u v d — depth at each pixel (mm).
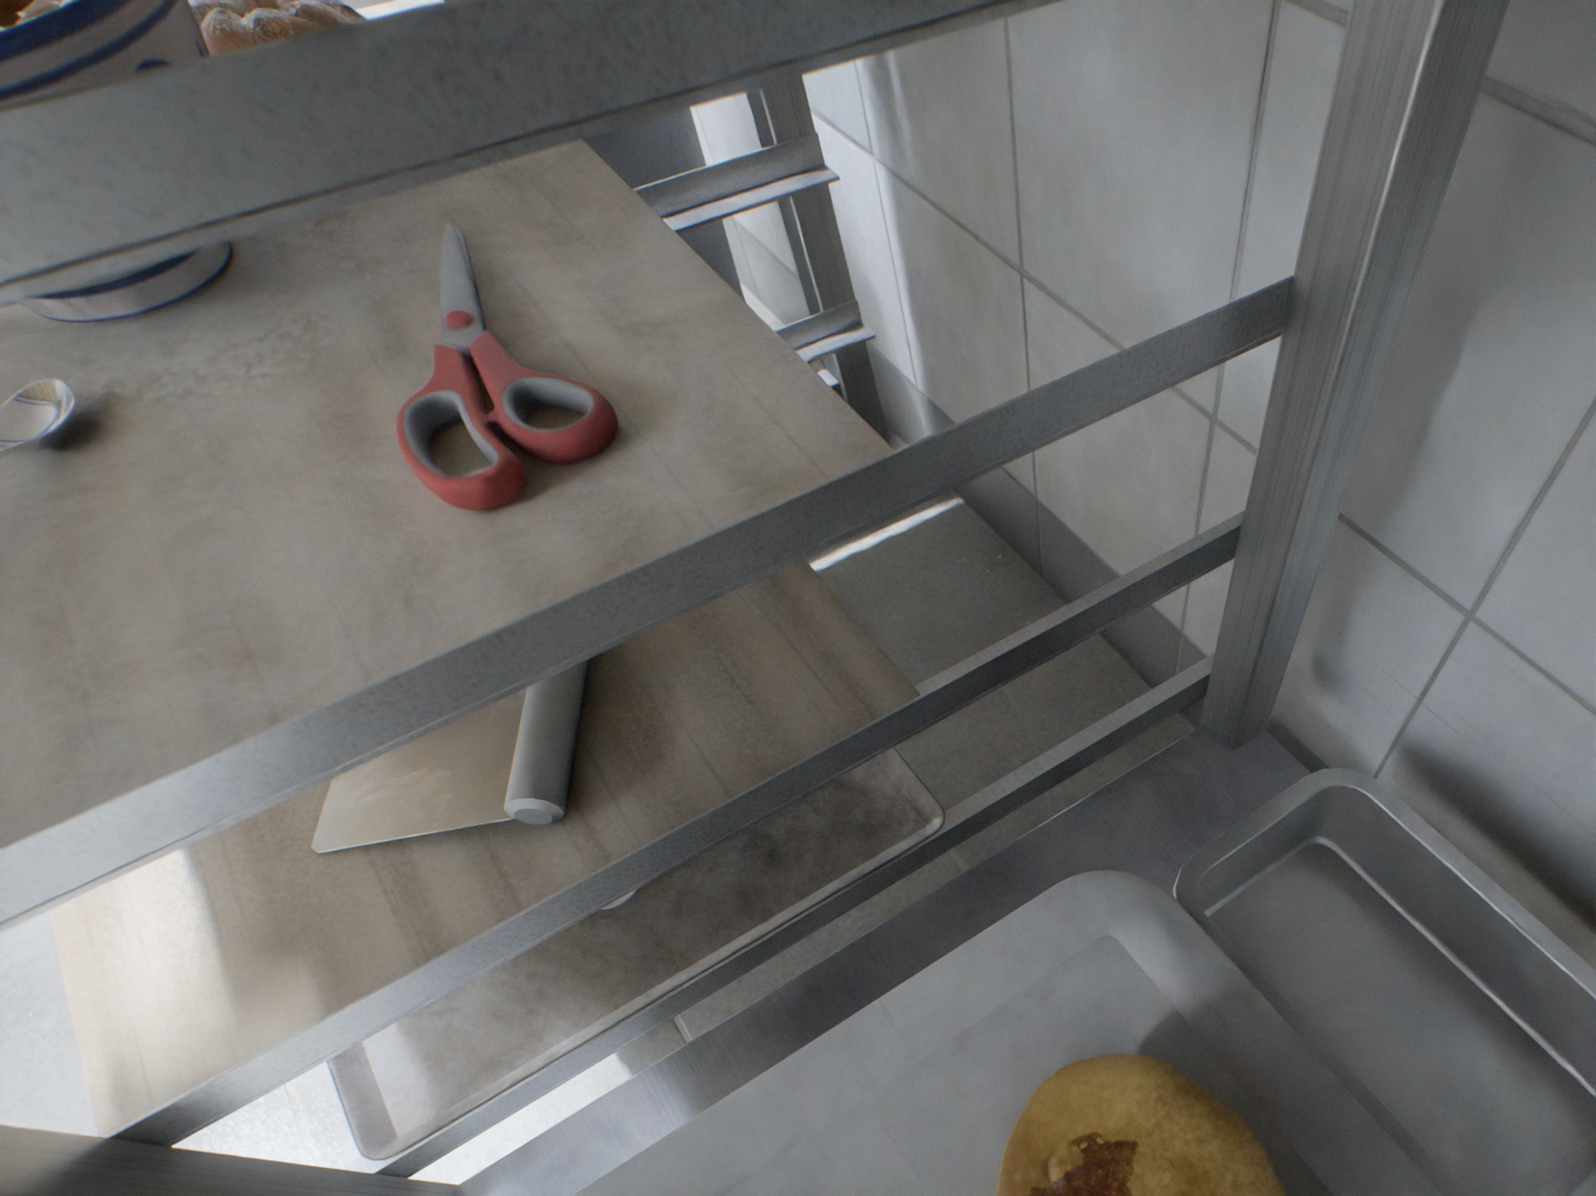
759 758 381
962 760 789
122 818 221
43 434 282
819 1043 307
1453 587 465
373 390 308
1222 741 587
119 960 334
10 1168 259
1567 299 338
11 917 223
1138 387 325
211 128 147
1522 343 362
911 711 390
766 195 634
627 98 177
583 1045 435
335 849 355
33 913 225
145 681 245
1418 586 484
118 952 336
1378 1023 491
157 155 146
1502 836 545
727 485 285
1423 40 248
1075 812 561
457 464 290
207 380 311
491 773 365
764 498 283
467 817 356
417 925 342
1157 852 547
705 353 320
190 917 343
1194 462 585
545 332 326
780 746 384
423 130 163
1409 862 495
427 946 338
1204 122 427
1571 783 474
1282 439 382
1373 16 255
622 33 169
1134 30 430
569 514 278
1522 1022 490
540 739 360
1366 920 521
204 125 147
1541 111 311
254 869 353
